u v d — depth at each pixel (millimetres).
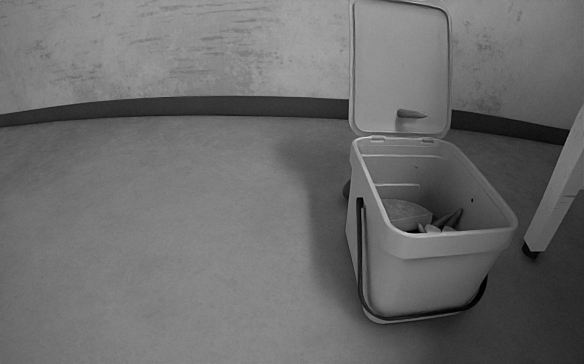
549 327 384
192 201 711
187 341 423
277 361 400
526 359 348
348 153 894
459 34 878
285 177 791
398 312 420
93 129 1109
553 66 851
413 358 388
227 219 658
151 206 696
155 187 761
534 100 938
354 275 528
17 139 1109
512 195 710
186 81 1098
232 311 471
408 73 510
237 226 640
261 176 796
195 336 431
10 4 940
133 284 508
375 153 549
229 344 422
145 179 793
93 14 964
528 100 944
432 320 439
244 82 1080
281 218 659
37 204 701
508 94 952
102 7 949
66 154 940
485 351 375
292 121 1093
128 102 1157
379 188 582
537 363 340
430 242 330
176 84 1108
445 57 497
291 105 1100
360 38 494
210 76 1080
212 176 799
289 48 997
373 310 430
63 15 963
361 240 437
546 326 387
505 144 975
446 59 498
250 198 719
